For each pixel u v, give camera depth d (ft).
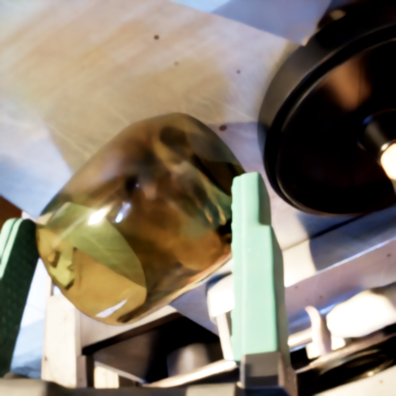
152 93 0.683
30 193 0.802
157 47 0.624
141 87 0.671
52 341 4.401
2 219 1.011
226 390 0.349
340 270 1.190
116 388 0.383
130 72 0.648
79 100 0.669
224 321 1.056
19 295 0.610
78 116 0.692
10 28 0.560
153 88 0.676
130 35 0.602
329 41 0.588
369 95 0.661
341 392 1.321
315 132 0.705
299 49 0.628
